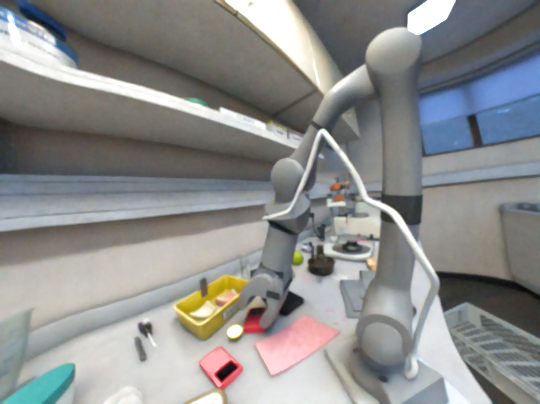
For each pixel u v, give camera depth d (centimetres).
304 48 64.4
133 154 40.4
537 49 103.1
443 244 140.0
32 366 20.5
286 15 56.2
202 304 38.6
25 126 23.9
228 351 24.9
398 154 15.7
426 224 153.4
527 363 62.5
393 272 16.1
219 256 57.1
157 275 41.5
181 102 31.6
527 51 103.7
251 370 20.9
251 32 40.6
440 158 141.6
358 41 124.4
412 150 14.9
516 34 98.4
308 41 70.9
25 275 22.4
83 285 28.6
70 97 20.1
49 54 19.8
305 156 24.6
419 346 19.0
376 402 13.2
